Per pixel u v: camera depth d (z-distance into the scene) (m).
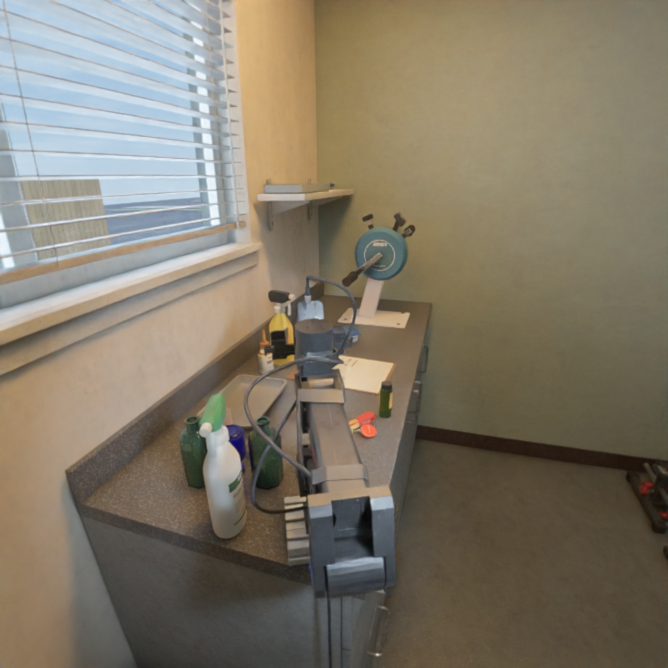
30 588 0.707
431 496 1.937
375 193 1.952
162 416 1.001
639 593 1.426
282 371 1.332
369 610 0.916
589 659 1.224
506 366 2.068
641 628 1.305
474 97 1.686
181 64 1.048
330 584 0.388
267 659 0.788
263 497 0.800
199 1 1.047
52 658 0.759
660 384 1.873
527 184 1.746
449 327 2.083
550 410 2.082
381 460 0.905
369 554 0.402
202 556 0.718
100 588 0.876
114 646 0.928
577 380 1.985
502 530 1.734
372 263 1.670
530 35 1.548
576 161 1.659
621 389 1.936
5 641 0.662
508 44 1.581
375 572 0.395
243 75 1.246
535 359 2.011
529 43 1.559
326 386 0.591
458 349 2.111
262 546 0.689
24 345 0.656
